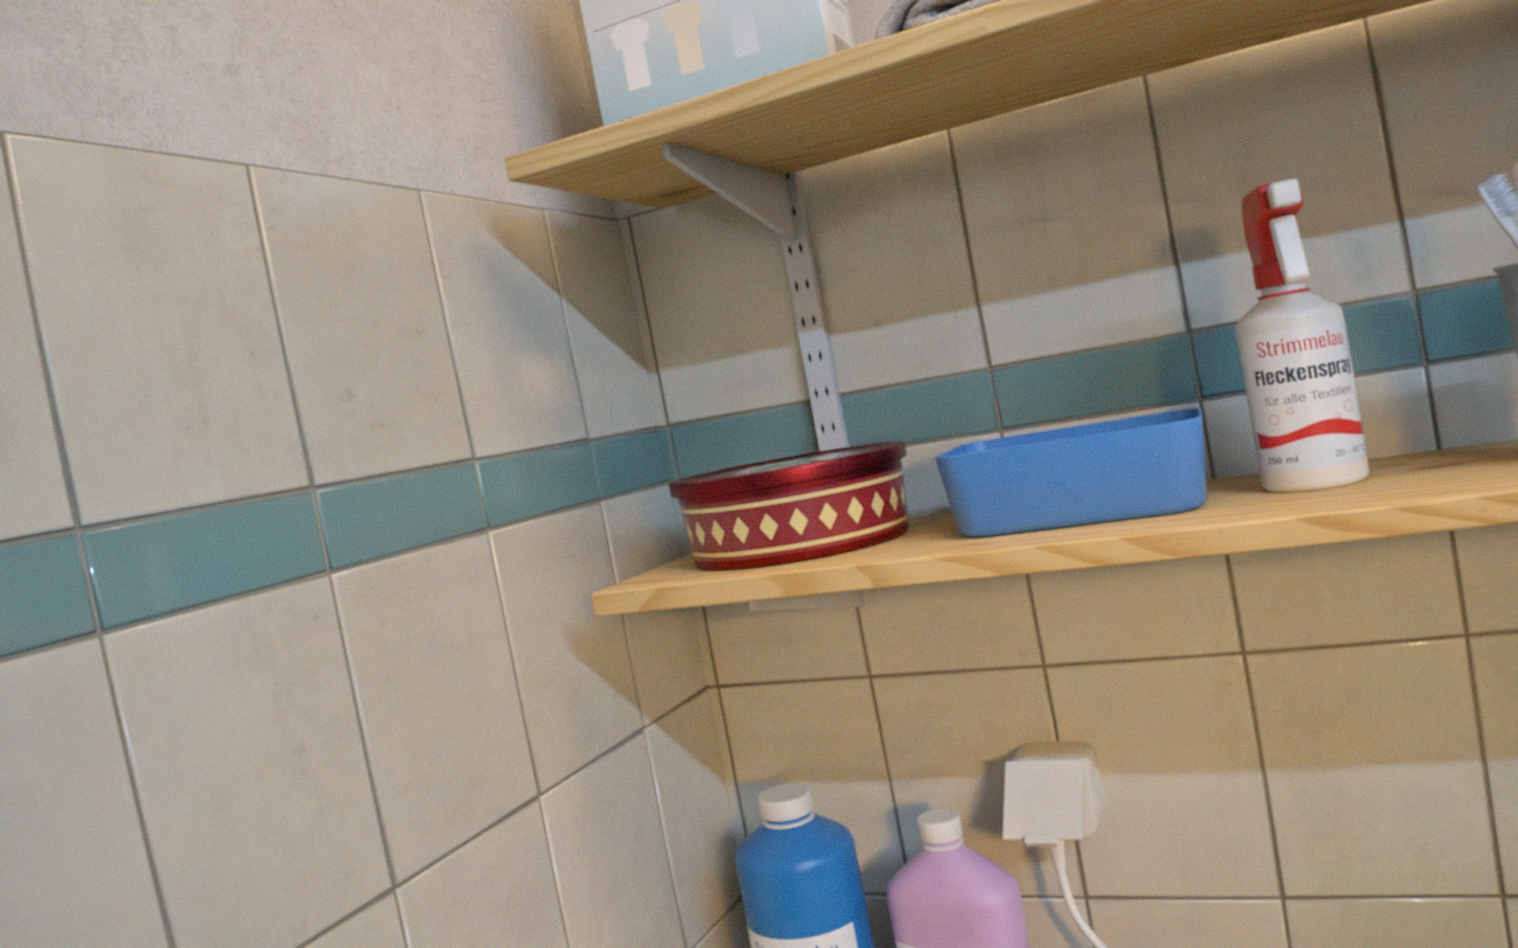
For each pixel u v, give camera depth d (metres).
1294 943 0.902
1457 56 0.793
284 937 0.633
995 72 0.778
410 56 0.857
